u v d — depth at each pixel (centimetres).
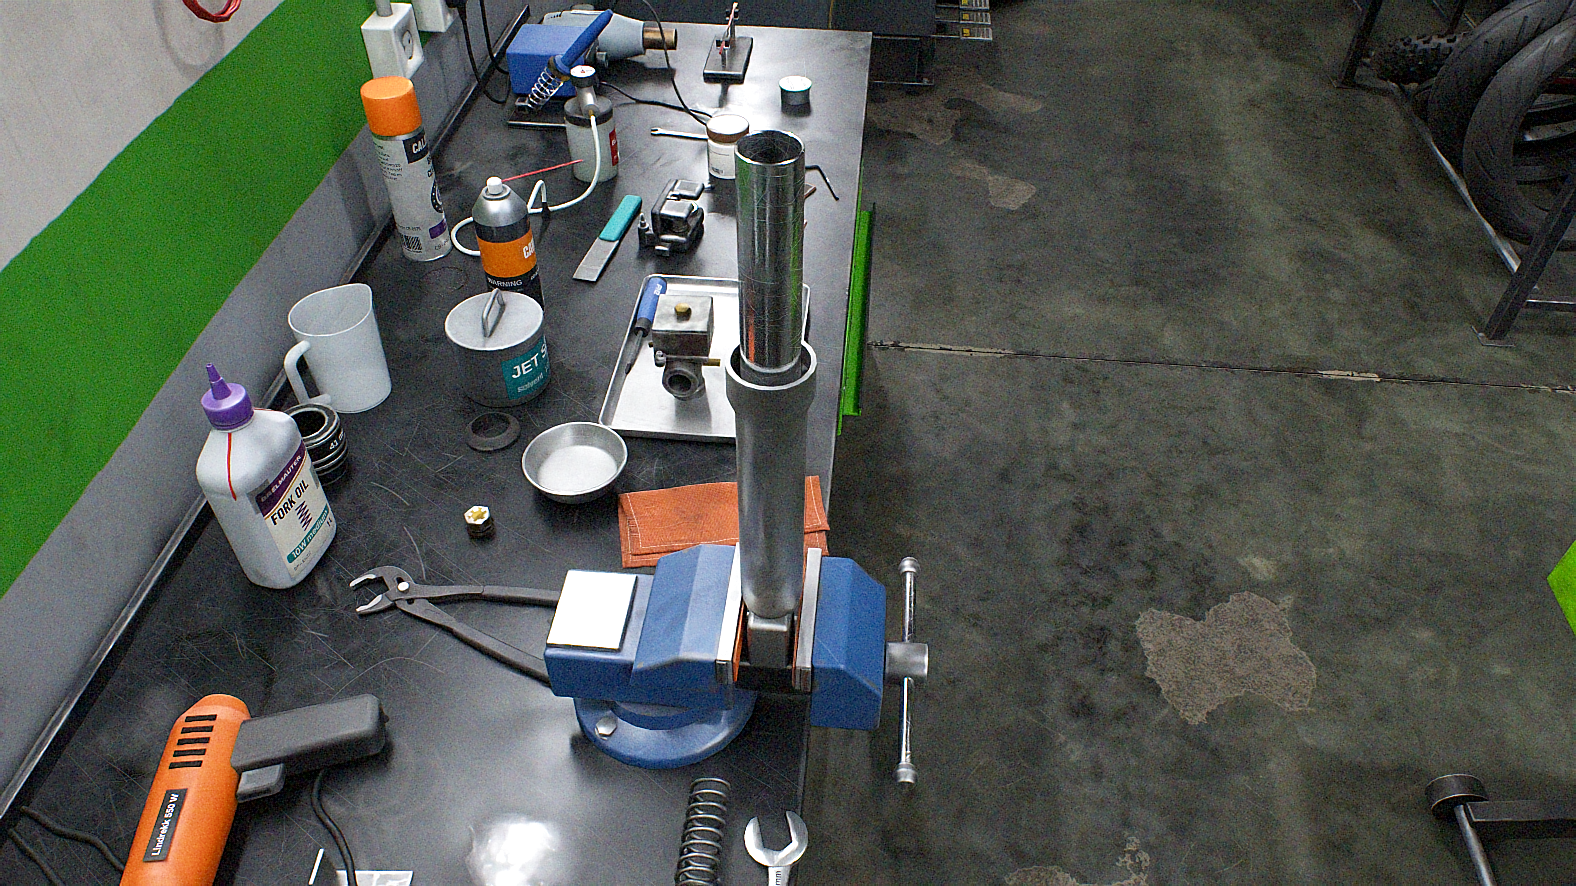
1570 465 253.8
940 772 196.2
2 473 92.5
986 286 301.9
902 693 94.4
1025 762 197.8
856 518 239.8
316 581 111.4
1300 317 293.1
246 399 99.5
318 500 111.0
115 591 107.8
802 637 90.1
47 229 95.6
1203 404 267.7
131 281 106.9
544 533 116.3
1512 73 273.5
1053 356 280.5
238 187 123.8
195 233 116.5
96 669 101.0
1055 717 204.5
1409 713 205.9
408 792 94.9
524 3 216.7
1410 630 219.6
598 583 97.5
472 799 94.5
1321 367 278.3
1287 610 222.9
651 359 136.5
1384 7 440.4
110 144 102.7
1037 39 415.8
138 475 110.0
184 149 113.7
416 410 129.9
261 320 130.4
